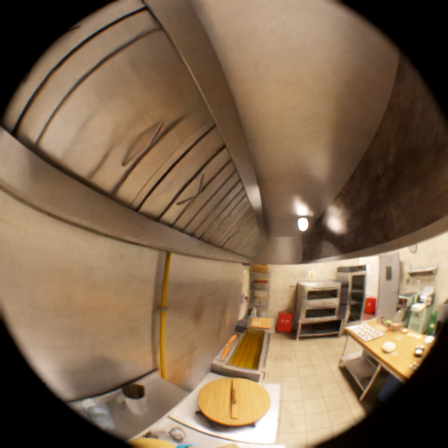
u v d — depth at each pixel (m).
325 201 0.943
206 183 0.477
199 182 0.430
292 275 3.590
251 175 0.612
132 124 0.206
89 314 0.228
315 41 0.117
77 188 0.160
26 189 0.062
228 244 0.967
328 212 1.014
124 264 0.395
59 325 0.120
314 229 1.437
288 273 3.650
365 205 0.483
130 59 0.103
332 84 0.224
